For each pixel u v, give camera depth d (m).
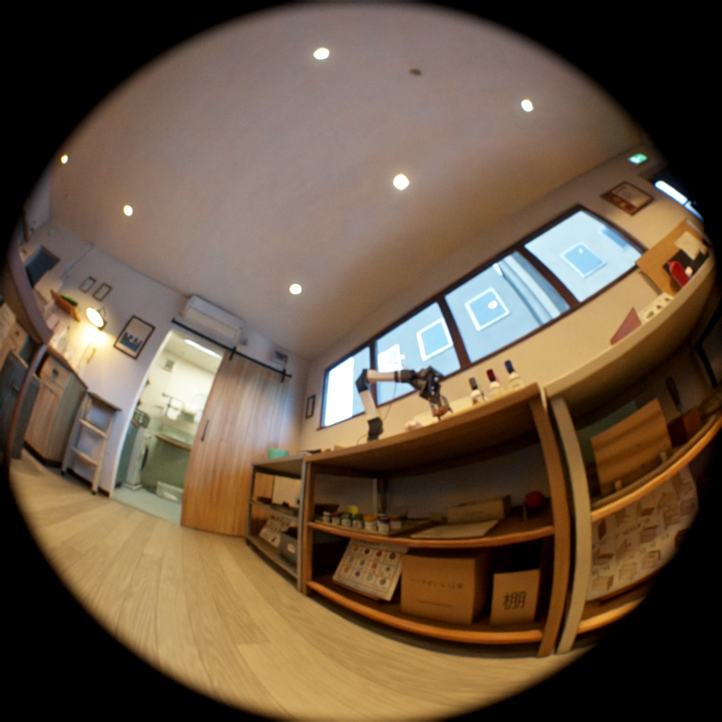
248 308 2.327
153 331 1.635
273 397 2.444
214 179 1.061
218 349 2.209
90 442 0.727
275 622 0.310
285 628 0.286
